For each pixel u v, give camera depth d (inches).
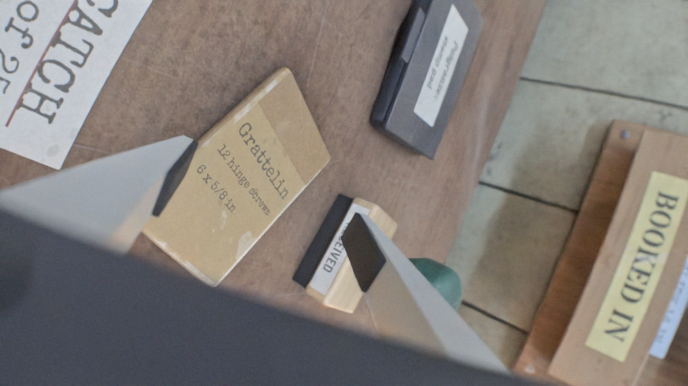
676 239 10.02
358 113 8.29
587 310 11.06
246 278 7.38
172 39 4.87
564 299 13.51
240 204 6.31
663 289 9.96
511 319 15.02
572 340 11.11
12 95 3.70
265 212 6.79
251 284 7.54
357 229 4.74
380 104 8.42
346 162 8.54
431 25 8.21
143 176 2.84
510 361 14.64
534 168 15.74
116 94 4.59
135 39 4.53
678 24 13.22
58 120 4.14
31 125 3.94
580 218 13.77
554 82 15.98
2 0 3.31
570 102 15.38
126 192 2.49
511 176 16.23
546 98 16.01
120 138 4.81
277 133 6.38
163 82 4.99
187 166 4.15
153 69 4.83
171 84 5.08
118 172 2.69
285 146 6.61
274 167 6.60
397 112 8.31
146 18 4.53
